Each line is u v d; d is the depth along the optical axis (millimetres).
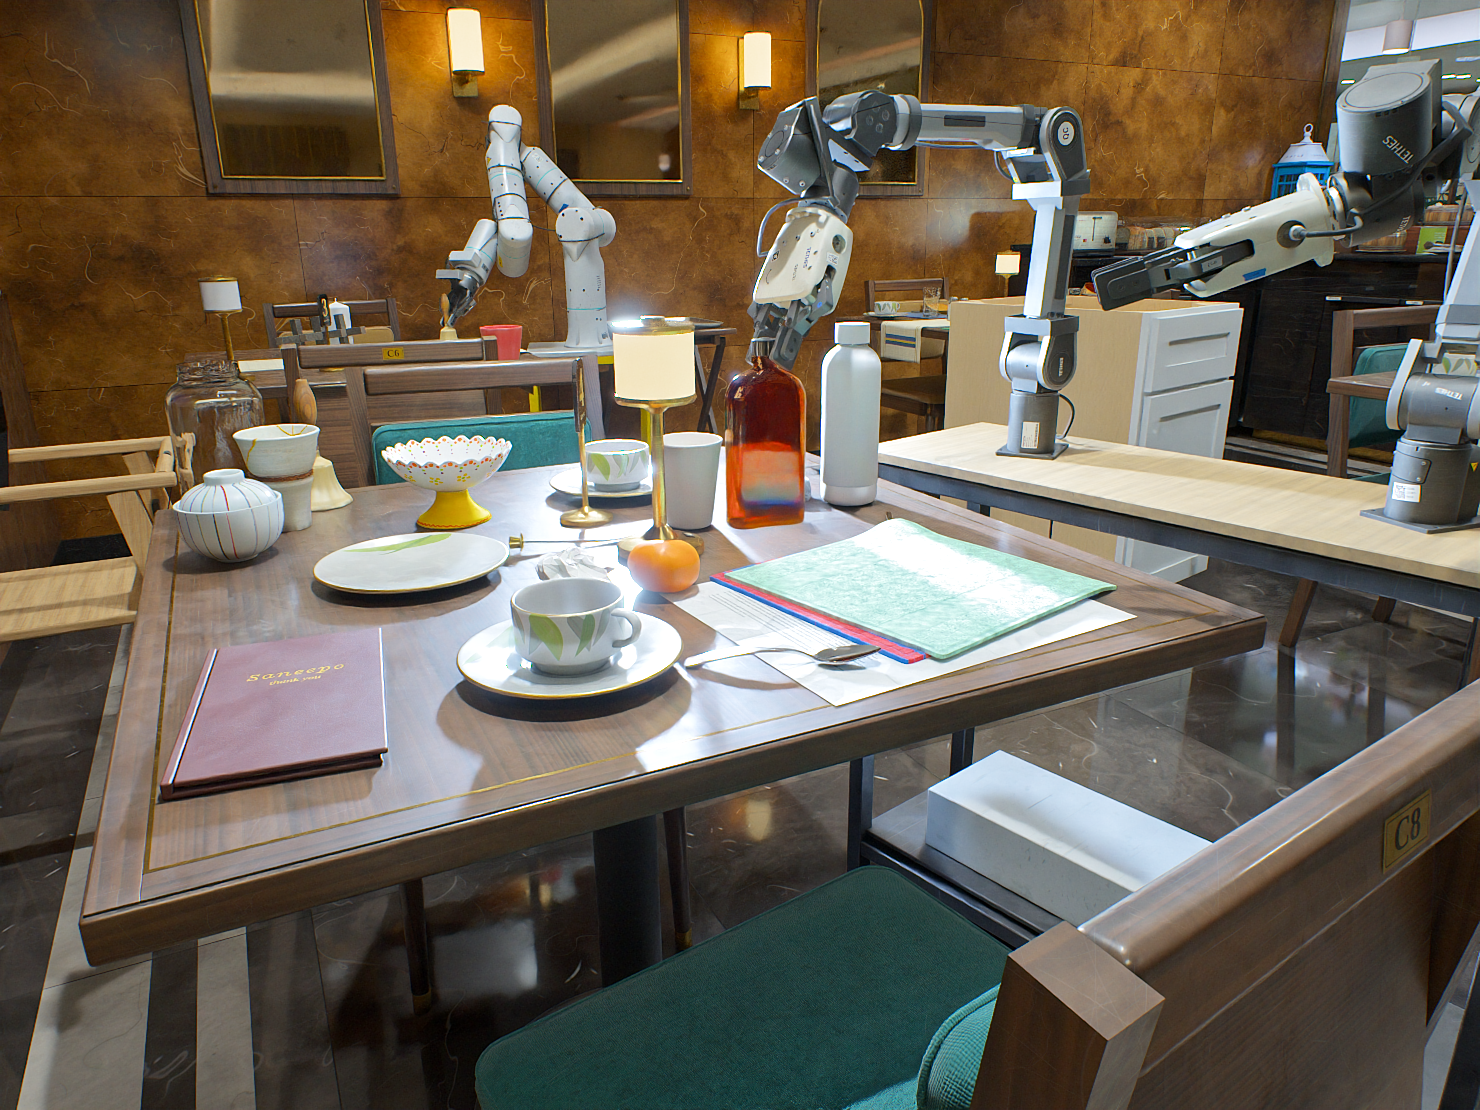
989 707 759
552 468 1474
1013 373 1371
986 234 4800
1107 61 4836
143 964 1571
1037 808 1505
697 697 743
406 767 650
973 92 4556
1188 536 1102
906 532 1095
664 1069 755
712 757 660
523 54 3678
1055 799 1528
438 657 819
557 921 1657
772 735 685
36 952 1601
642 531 1116
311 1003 1487
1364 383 2167
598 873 1181
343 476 2066
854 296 4573
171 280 3386
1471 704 443
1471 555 946
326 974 1545
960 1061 373
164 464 1661
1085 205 5016
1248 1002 442
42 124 3122
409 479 1154
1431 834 404
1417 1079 568
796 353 1116
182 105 3267
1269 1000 453
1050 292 1312
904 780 2067
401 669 797
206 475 1043
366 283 3656
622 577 1004
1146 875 1346
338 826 586
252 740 662
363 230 3604
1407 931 536
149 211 3306
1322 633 2781
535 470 1463
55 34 3077
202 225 3382
